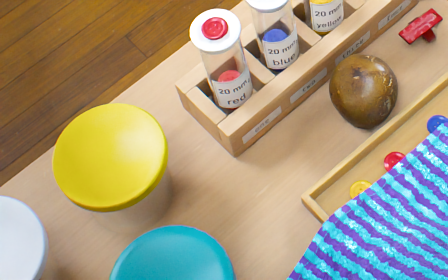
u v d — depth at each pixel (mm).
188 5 1931
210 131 720
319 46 729
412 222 661
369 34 761
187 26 1897
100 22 1912
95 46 1874
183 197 696
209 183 702
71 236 678
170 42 1874
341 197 687
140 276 556
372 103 702
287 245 669
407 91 747
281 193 695
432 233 644
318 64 723
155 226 681
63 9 1936
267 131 729
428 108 732
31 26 1912
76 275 659
